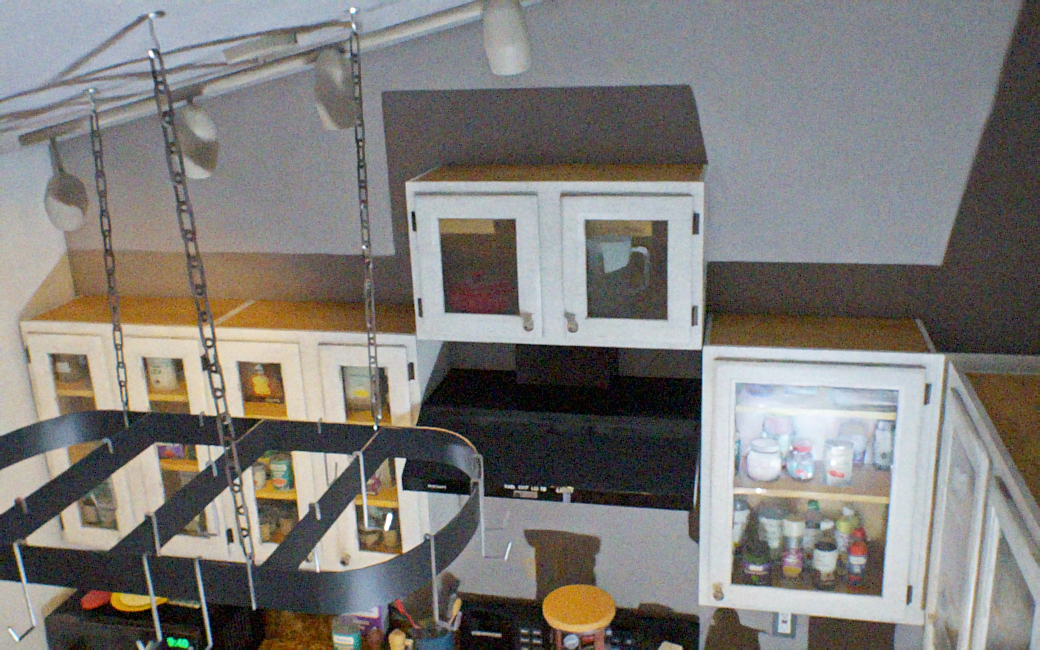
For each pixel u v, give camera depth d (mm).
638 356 2857
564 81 2666
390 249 2926
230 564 1211
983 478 1919
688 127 2631
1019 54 2407
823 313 2702
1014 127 2458
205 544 3023
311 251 2984
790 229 2653
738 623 3049
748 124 2595
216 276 3082
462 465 1558
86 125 1675
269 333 2772
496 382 2870
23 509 1393
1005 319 2602
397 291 2962
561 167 2683
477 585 3217
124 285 3165
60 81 1358
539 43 2650
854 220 2610
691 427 2544
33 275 3028
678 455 2494
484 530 1506
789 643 3031
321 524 1370
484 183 2503
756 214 2661
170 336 2847
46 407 2998
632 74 2621
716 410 2530
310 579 1189
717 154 2636
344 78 1509
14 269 2949
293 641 3395
